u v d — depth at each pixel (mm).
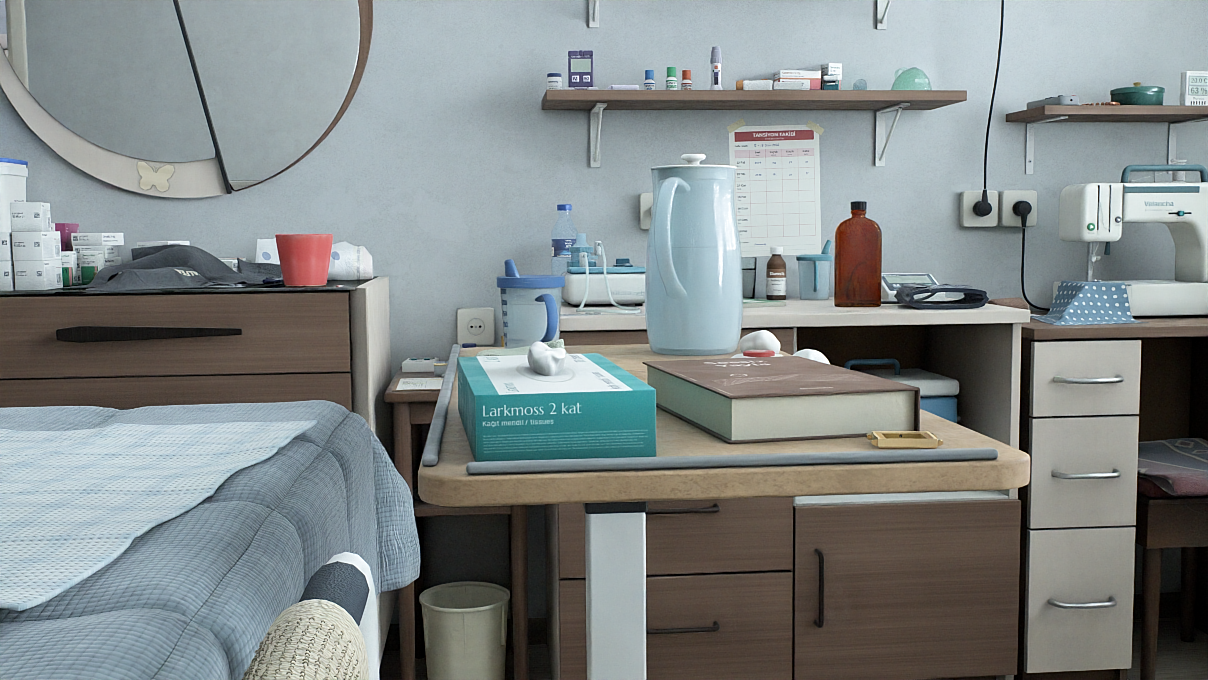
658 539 2289
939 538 2344
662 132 2730
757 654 2328
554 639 2445
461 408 921
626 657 1457
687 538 2294
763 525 2306
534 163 2708
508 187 2707
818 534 2319
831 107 2698
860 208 2413
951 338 2651
